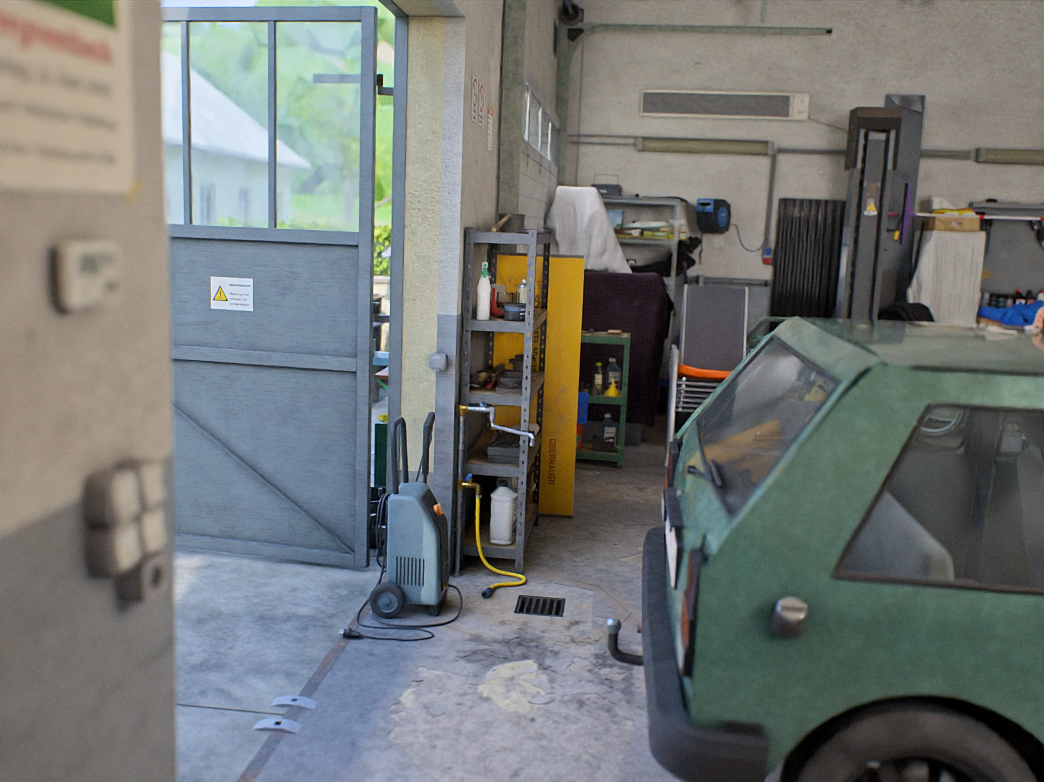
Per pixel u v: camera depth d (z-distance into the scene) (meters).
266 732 3.051
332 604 4.086
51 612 1.284
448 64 4.091
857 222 8.572
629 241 8.725
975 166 8.779
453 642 3.763
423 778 2.833
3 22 1.117
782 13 8.759
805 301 9.045
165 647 1.624
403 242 4.228
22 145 1.165
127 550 1.382
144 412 1.504
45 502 1.258
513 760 2.951
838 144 8.884
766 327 9.218
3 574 1.179
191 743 2.970
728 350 6.791
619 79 9.012
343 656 3.604
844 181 8.931
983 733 2.146
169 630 1.634
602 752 3.017
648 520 5.459
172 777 1.683
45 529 1.261
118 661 1.470
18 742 1.227
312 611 4.005
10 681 1.204
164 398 1.567
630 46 8.956
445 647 3.716
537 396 5.201
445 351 4.290
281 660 3.551
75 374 1.310
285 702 3.216
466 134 4.230
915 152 8.779
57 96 1.229
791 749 2.322
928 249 8.352
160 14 1.484
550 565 4.666
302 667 3.502
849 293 8.677
